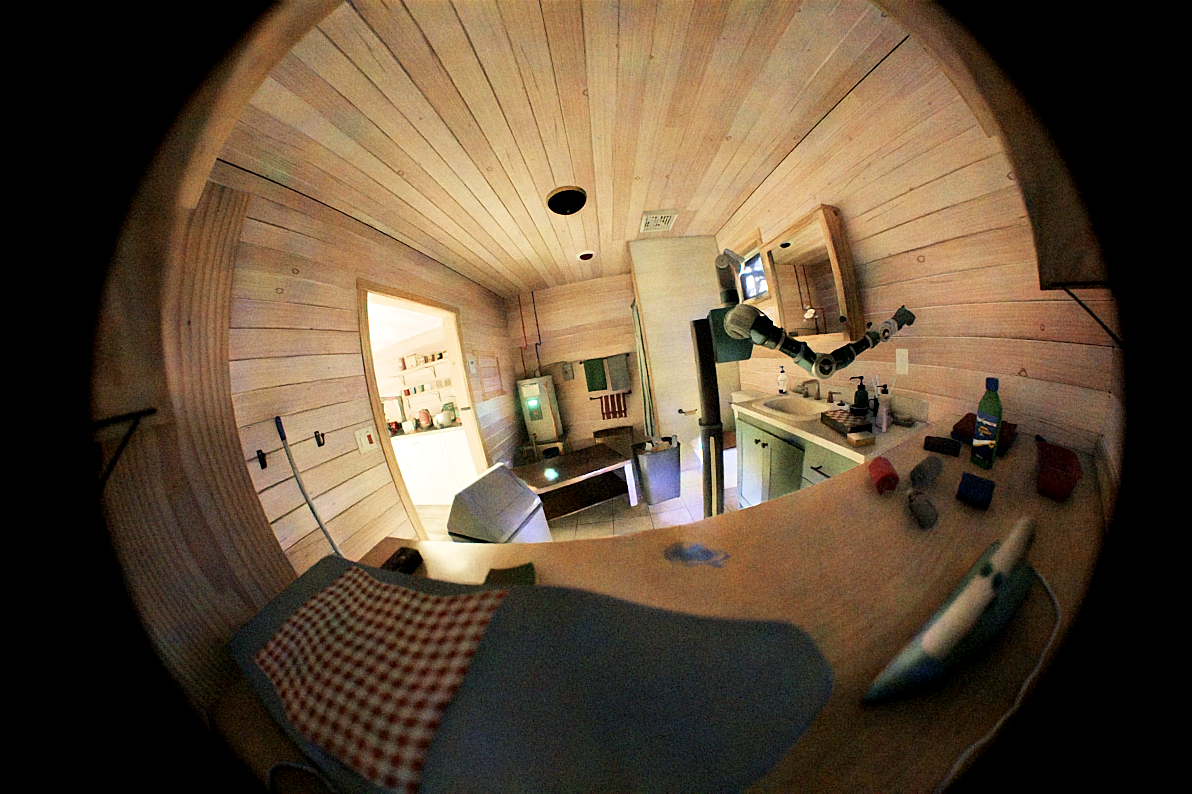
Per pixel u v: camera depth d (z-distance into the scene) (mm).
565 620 205
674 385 2352
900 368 662
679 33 247
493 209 1265
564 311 3186
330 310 734
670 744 68
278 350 462
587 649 168
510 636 183
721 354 926
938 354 450
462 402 2042
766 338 746
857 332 841
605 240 2065
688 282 2195
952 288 311
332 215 611
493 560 411
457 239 1468
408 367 2606
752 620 162
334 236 668
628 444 3030
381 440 1025
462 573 371
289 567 181
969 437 242
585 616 209
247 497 139
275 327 436
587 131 790
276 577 139
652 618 195
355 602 179
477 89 412
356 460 847
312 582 178
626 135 841
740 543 359
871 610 139
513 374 3207
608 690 124
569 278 2936
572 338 3243
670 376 2338
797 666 97
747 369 2170
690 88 524
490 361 2576
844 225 748
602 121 734
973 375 289
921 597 99
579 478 1828
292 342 532
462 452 2271
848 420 735
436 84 314
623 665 148
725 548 358
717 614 241
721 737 64
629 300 3161
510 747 65
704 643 154
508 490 1080
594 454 2247
